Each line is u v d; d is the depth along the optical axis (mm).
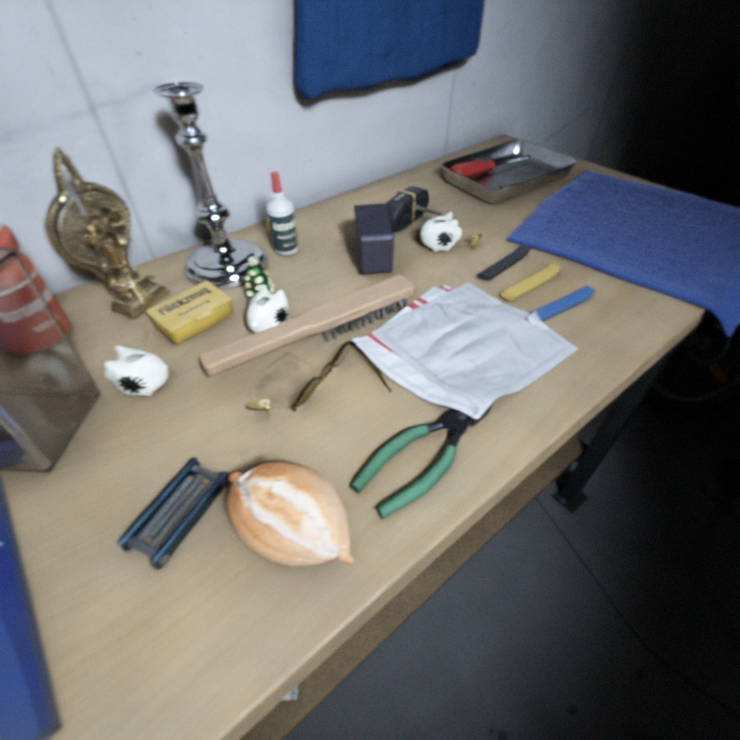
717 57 1512
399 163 884
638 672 1051
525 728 981
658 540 1264
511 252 671
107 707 298
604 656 1072
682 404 1466
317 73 640
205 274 618
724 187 2316
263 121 670
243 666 313
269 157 706
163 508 382
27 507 397
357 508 392
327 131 745
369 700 1015
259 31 602
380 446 437
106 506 396
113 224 540
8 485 412
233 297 607
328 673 867
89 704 300
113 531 381
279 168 727
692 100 1578
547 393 483
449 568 1000
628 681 1039
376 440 442
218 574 355
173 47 552
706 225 721
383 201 802
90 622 333
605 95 1215
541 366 508
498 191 761
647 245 682
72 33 491
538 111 1071
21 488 410
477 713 999
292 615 334
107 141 562
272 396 483
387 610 942
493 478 412
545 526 1292
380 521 384
